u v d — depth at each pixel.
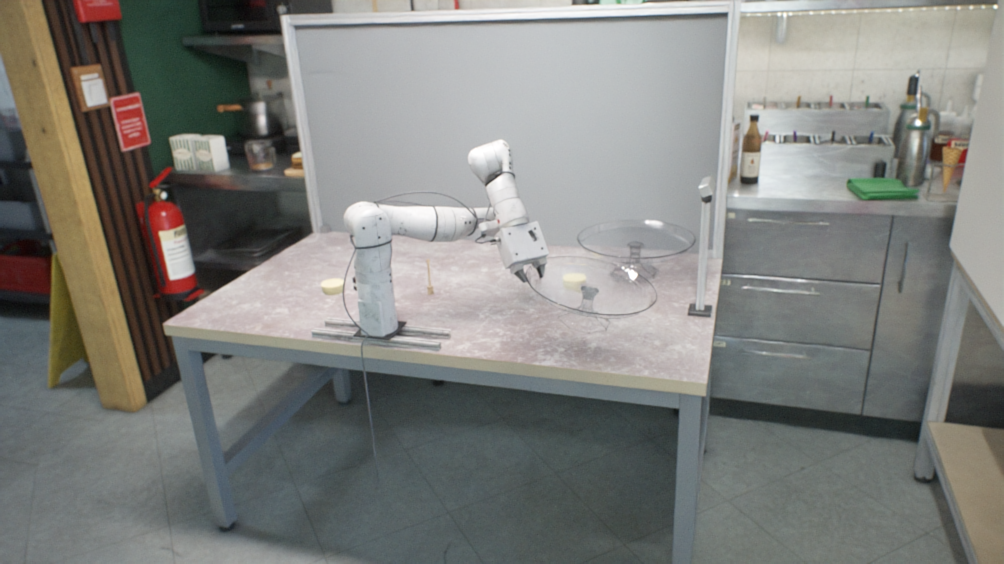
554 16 2.253
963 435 2.286
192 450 2.803
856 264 2.395
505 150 1.765
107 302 2.895
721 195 2.312
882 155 2.496
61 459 2.789
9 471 2.735
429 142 2.560
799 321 2.521
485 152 1.766
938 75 2.731
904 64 2.751
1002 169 1.813
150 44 3.008
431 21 2.401
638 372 1.732
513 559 2.207
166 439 2.880
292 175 2.923
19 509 2.530
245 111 3.303
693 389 1.690
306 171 2.715
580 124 2.382
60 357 3.299
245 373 3.341
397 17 2.405
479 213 2.001
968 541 1.902
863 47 2.770
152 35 3.015
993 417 2.446
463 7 3.162
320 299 2.215
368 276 1.850
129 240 2.976
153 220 2.916
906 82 2.770
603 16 2.240
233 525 2.388
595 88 2.326
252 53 3.514
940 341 2.291
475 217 1.967
